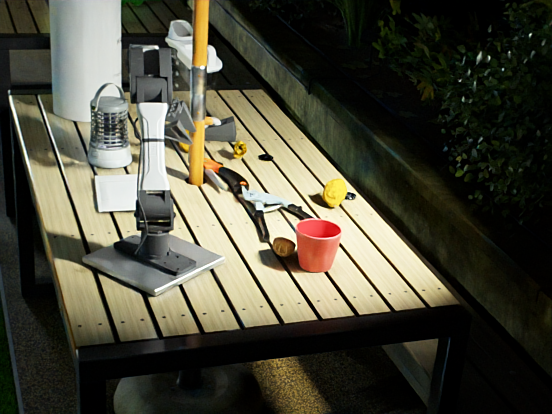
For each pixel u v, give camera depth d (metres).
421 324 2.128
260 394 3.016
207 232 2.414
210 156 2.872
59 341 3.286
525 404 2.414
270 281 2.222
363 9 4.313
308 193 2.685
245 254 2.328
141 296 2.111
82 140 2.886
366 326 2.085
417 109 3.758
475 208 2.817
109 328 1.986
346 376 3.259
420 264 2.369
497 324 2.786
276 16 4.839
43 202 2.480
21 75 5.716
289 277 2.247
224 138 2.966
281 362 3.297
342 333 2.062
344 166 3.762
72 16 2.866
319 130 3.983
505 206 2.781
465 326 2.175
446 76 3.623
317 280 2.248
